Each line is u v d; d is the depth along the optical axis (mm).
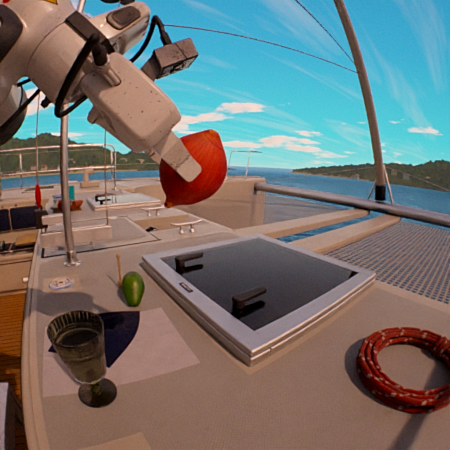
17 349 1374
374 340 451
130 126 150
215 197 4768
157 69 220
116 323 534
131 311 612
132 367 421
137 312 610
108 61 122
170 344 502
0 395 334
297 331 522
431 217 2854
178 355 470
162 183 257
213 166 245
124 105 146
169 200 274
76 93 204
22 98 221
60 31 152
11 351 1330
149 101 150
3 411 297
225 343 504
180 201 263
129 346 480
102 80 139
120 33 182
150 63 216
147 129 154
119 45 211
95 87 139
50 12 145
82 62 101
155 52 209
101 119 244
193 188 247
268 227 2534
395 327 481
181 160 214
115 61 140
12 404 352
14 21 122
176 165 213
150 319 588
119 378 387
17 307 1900
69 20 151
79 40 163
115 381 377
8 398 344
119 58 141
